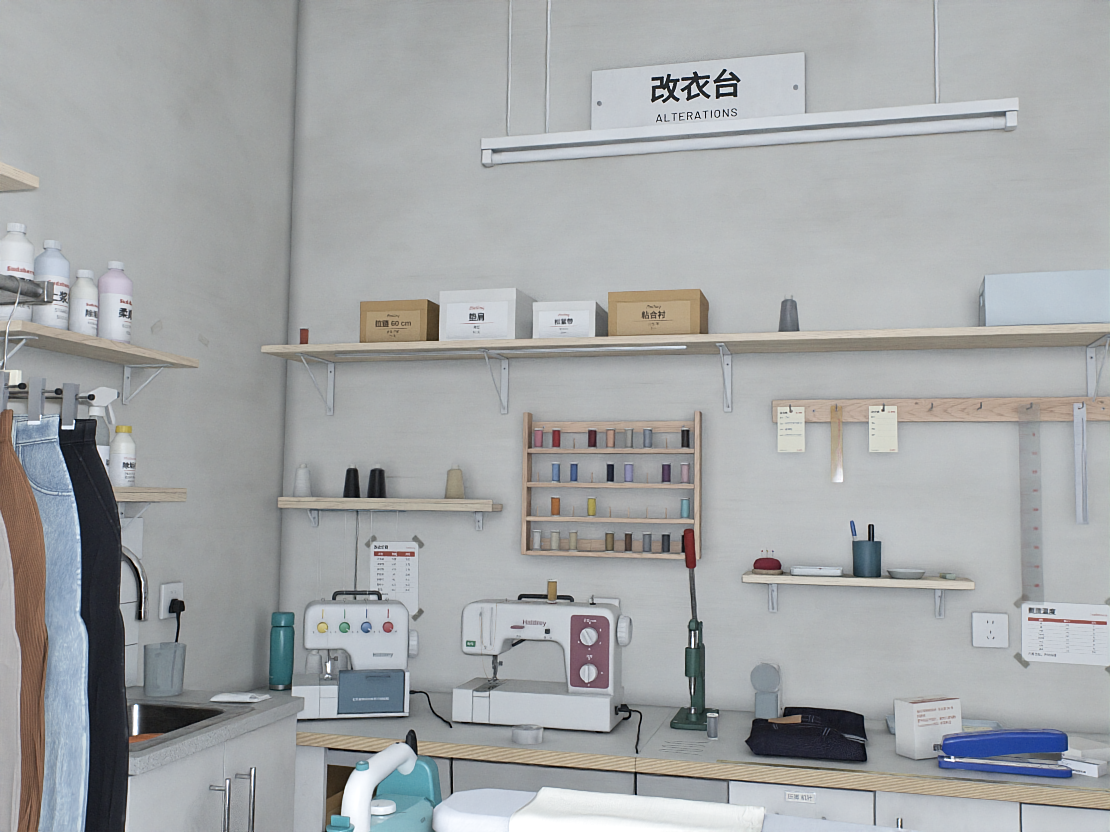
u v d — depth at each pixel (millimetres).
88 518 1680
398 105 3243
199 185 2826
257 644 3093
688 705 2885
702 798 2857
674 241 2993
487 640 2671
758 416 2897
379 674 2690
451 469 3042
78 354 2341
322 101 3310
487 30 3187
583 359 3034
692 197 2990
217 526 2897
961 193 2808
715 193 2974
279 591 3217
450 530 3095
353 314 3227
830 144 2904
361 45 3290
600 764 2333
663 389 2969
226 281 2948
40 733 1502
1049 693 2663
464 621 2692
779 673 2756
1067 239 2733
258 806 2270
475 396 3108
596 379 3020
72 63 2358
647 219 3018
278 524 3214
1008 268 2764
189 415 2776
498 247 3125
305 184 3302
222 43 2937
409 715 2731
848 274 2865
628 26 3076
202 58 2844
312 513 3205
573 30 3118
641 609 2937
